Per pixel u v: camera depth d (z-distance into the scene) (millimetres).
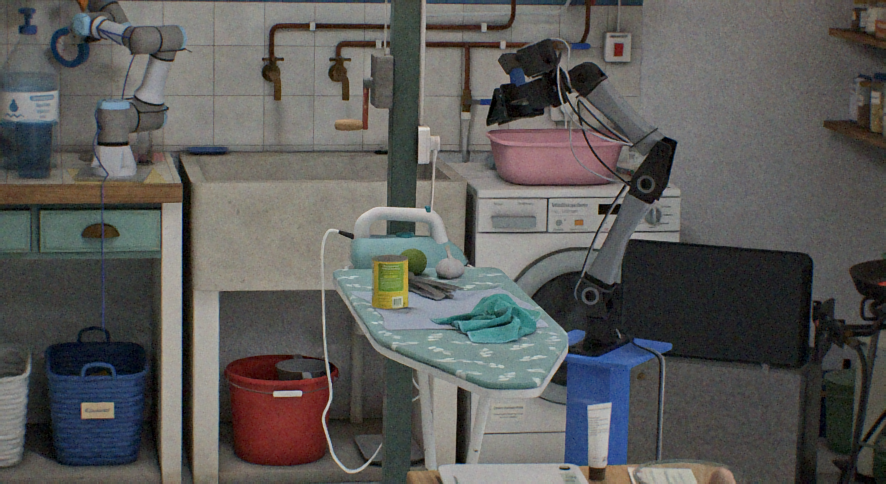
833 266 7086
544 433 6409
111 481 6188
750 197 6991
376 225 6158
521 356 4109
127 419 6246
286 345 6806
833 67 6958
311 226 6124
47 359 6372
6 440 6202
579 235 6312
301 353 6818
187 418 6476
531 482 3348
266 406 6290
